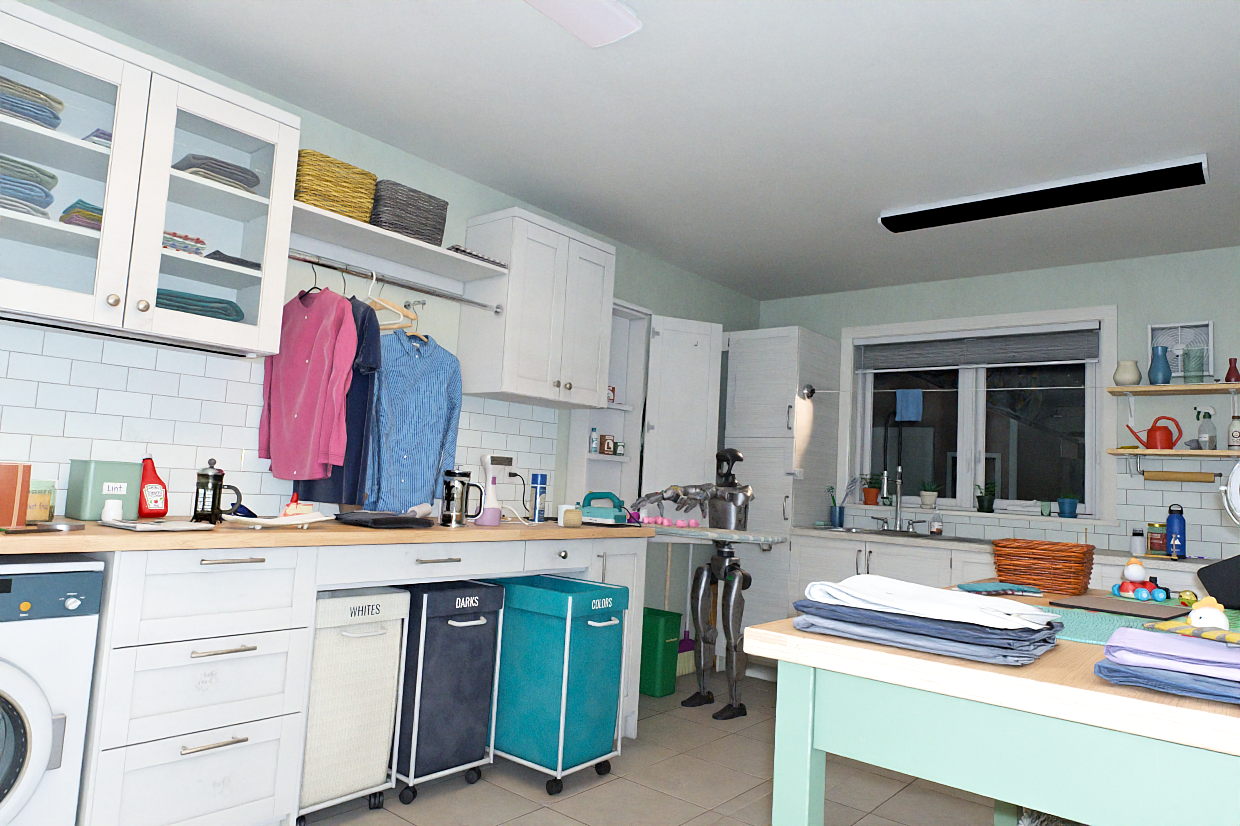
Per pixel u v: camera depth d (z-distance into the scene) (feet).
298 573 7.480
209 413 8.795
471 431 11.651
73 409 7.801
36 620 5.986
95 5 7.732
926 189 11.132
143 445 8.278
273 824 7.436
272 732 7.268
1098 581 11.754
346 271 9.136
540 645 9.427
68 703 6.137
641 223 13.286
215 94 7.870
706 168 10.838
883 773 10.506
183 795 6.696
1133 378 12.976
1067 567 6.387
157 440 8.383
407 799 8.661
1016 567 6.592
